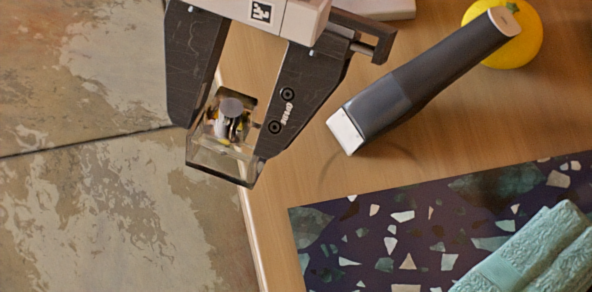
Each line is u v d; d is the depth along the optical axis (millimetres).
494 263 1098
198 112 850
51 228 1990
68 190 2017
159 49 2120
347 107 1176
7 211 2002
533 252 1100
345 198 1166
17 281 1956
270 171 1182
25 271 1962
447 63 1160
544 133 1197
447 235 1151
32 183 2021
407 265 1140
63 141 2052
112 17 2146
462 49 1159
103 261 1968
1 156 2042
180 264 1966
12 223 1994
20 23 2142
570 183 1172
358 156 1188
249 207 1167
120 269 1962
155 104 2079
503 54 1182
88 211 2002
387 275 1136
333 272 1137
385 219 1158
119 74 2101
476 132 1197
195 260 1968
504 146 1191
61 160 2038
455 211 1161
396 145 1191
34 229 1990
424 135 1196
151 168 2032
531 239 1106
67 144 2051
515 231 1153
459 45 1160
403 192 1169
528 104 1209
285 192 1173
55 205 2006
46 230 1988
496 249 1146
